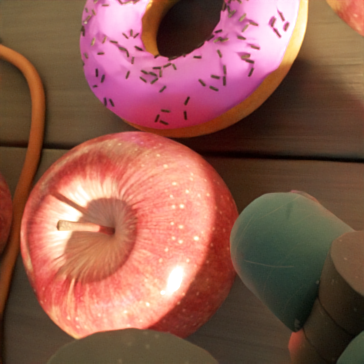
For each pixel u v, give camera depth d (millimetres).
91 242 196
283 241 90
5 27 323
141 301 177
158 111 229
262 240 92
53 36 306
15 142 303
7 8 326
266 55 215
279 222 92
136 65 236
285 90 241
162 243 176
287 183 232
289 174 233
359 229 216
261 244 92
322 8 242
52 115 294
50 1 312
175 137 260
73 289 184
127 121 247
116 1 248
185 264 178
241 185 241
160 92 226
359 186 219
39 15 314
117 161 187
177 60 232
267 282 91
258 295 95
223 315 232
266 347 222
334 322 80
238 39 217
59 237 193
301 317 87
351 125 226
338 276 79
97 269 184
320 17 241
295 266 87
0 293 276
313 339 85
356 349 75
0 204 262
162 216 178
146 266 175
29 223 197
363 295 76
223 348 229
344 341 80
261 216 94
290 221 91
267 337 222
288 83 241
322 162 228
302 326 88
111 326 181
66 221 177
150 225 177
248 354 224
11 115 307
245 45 216
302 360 87
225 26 223
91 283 181
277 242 90
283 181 233
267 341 222
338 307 79
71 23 302
